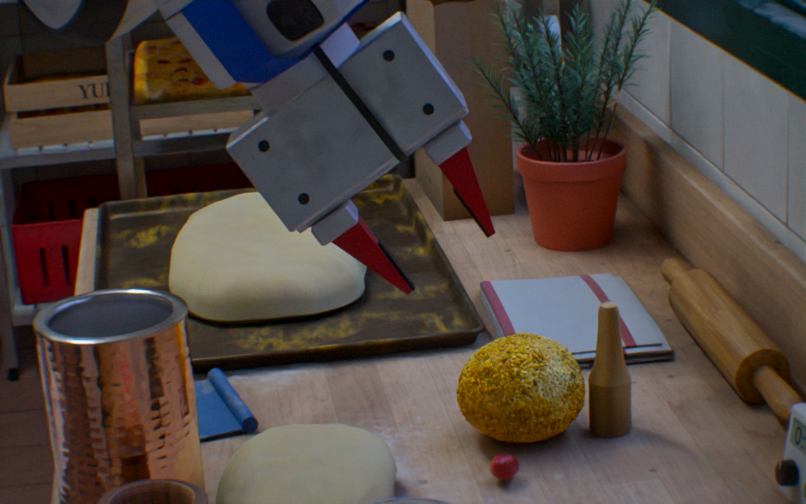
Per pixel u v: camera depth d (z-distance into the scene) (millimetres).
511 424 1465
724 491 1393
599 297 1788
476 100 2105
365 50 882
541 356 1473
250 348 1757
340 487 1331
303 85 871
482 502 1402
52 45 4348
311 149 894
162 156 4480
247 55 849
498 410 1461
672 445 1484
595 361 1501
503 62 2093
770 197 1725
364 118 884
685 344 1707
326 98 888
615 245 2014
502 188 2140
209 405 1611
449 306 1844
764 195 1743
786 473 1353
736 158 1824
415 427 1553
